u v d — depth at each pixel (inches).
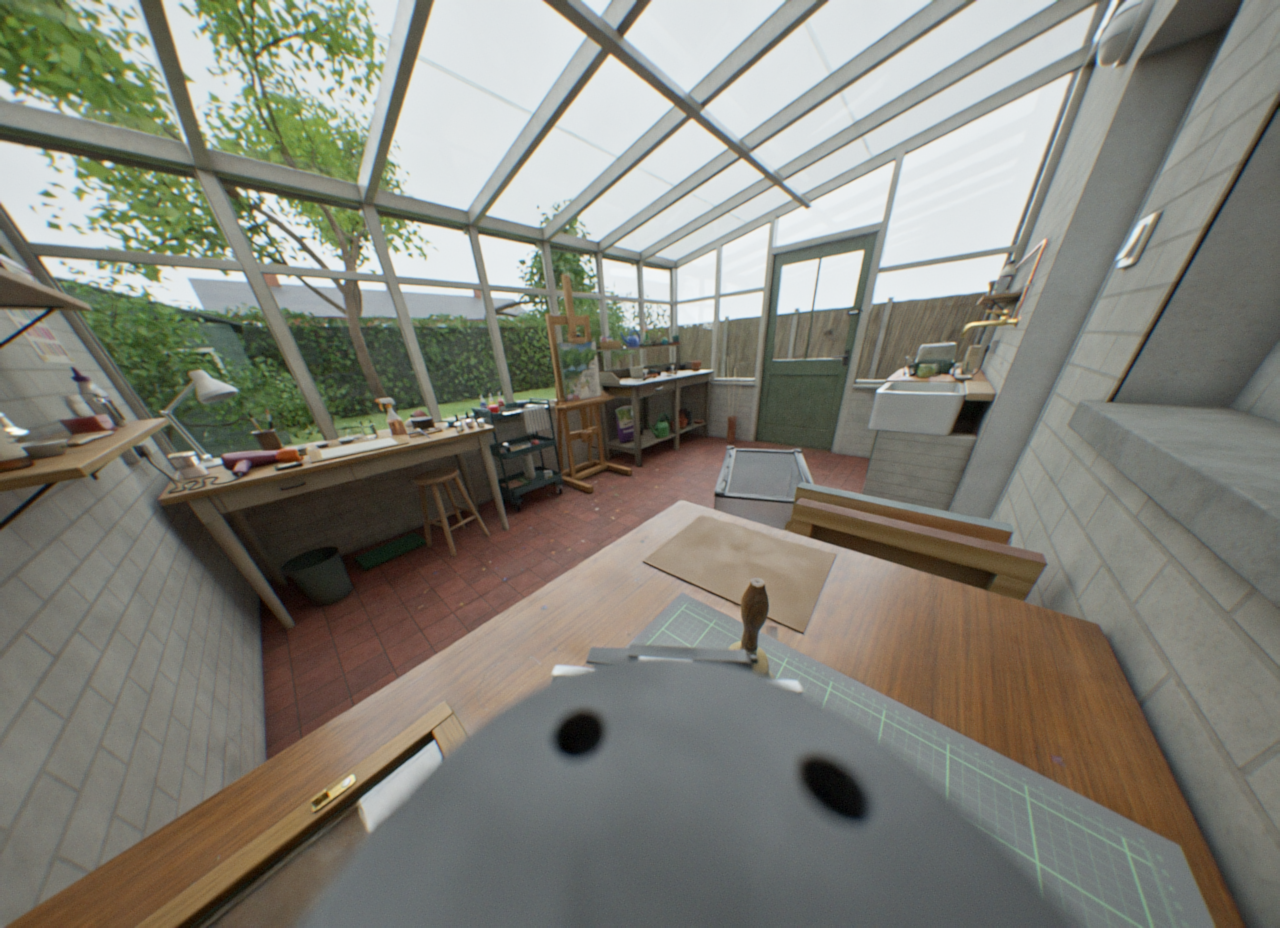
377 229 79.02
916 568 27.27
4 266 26.23
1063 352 56.83
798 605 18.89
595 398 118.88
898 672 14.96
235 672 47.56
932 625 17.21
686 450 159.09
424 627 63.45
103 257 55.16
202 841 10.95
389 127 58.96
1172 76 43.28
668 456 152.14
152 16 39.13
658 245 134.99
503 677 15.89
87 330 55.95
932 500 79.52
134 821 23.46
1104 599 17.58
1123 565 17.02
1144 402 22.88
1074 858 9.41
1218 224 19.17
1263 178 17.97
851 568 21.77
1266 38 19.35
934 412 73.35
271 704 50.67
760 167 89.80
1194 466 13.25
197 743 33.21
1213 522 11.66
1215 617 11.80
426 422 84.30
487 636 18.27
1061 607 21.15
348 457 64.49
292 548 81.08
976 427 77.02
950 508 76.25
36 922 9.52
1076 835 9.82
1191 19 38.75
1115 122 46.82
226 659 47.04
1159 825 10.00
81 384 37.62
